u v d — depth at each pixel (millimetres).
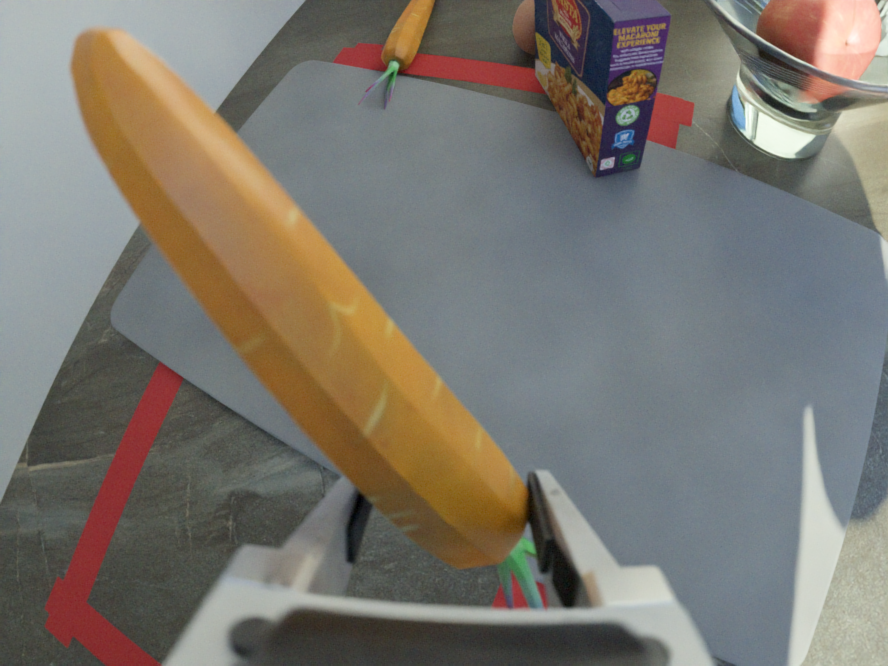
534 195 369
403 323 346
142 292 401
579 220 354
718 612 240
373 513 304
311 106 452
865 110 355
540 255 348
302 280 80
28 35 282
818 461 260
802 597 231
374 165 407
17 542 335
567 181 369
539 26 366
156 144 65
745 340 299
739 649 228
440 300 348
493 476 112
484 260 354
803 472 260
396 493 101
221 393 350
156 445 348
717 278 319
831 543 239
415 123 418
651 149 368
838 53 259
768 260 316
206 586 300
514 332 330
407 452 97
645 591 70
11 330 340
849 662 215
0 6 261
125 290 406
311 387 86
